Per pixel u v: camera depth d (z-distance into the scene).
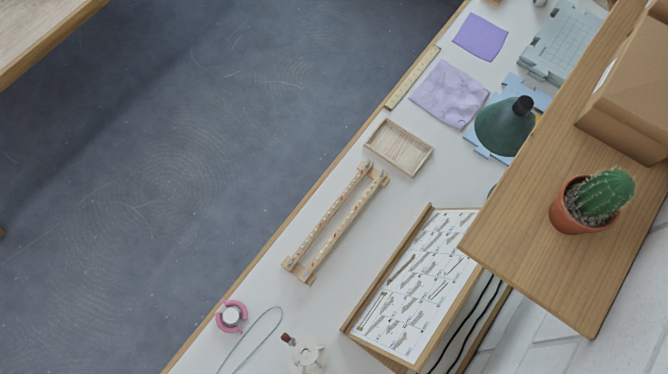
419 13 2.799
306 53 2.665
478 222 0.795
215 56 2.634
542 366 0.849
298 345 1.112
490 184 1.464
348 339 1.283
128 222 2.276
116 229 2.261
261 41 2.682
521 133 1.113
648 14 0.888
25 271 2.174
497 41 1.660
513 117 1.096
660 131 0.763
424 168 1.474
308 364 1.098
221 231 2.278
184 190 2.345
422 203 1.433
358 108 2.552
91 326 2.100
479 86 1.575
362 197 1.397
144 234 2.258
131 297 2.152
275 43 2.681
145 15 2.714
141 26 2.686
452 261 1.165
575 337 0.809
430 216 1.402
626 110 0.770
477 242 0.783
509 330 1.149
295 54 2.660
